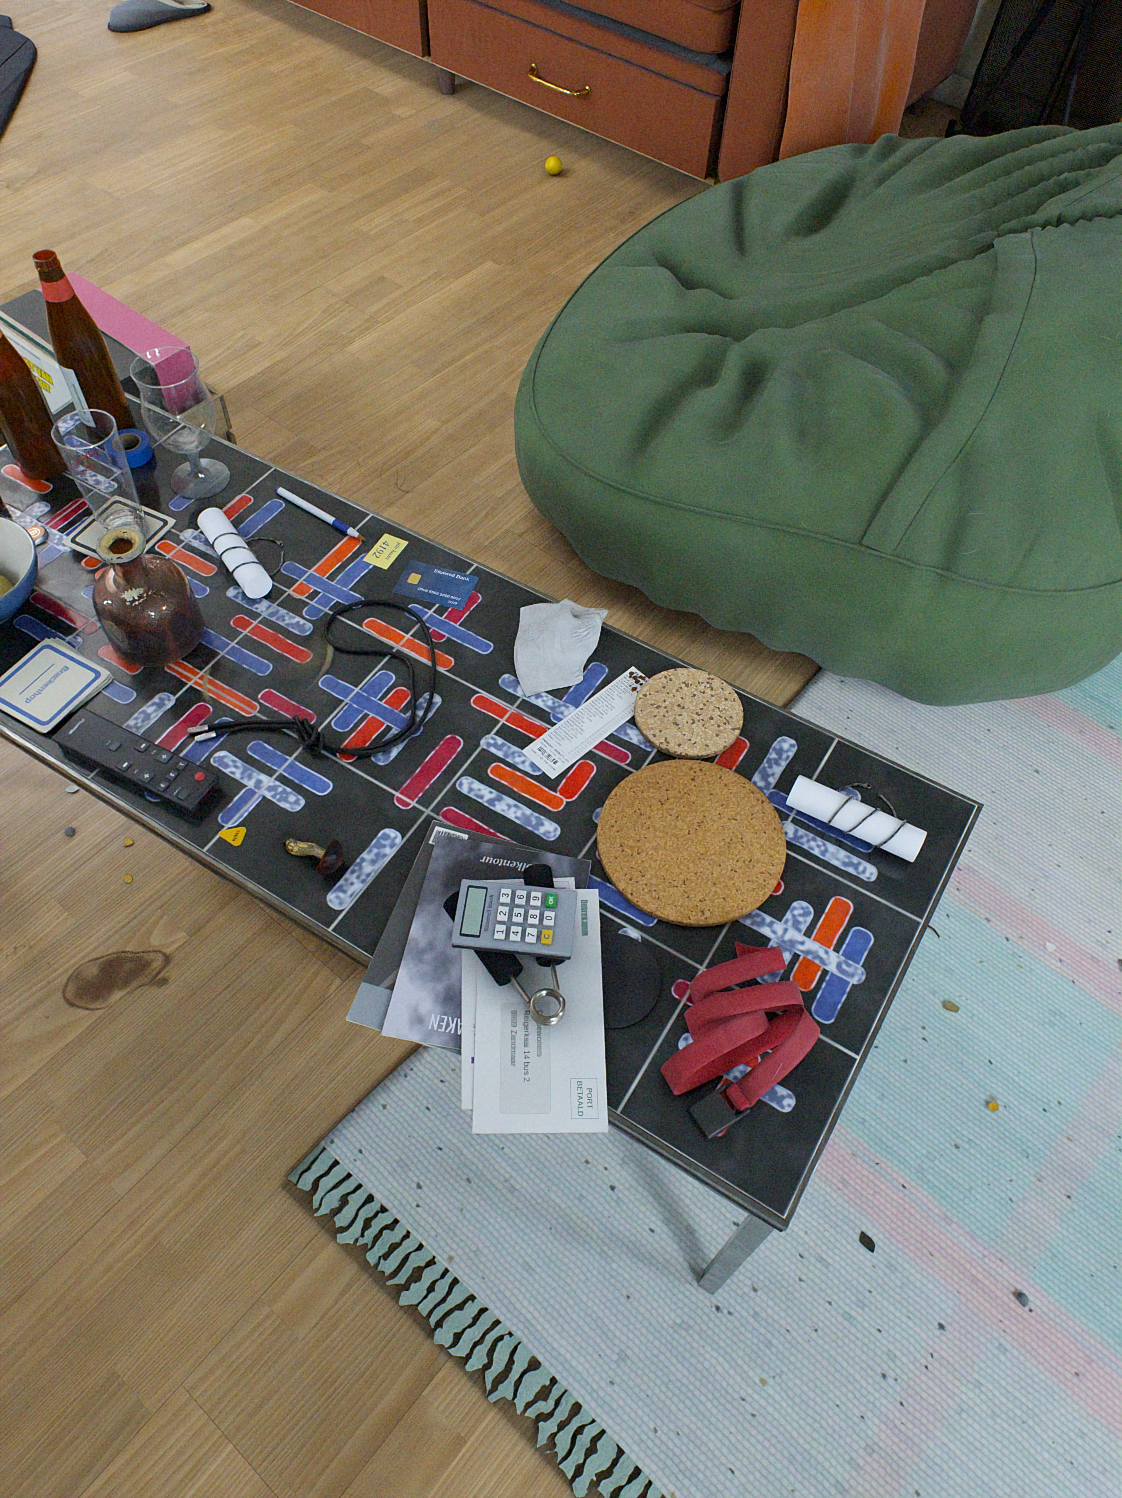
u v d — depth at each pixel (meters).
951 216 1.679
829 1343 1.134
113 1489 1.047
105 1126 1.245
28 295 1.678
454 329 2.165
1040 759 1.583
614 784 1.067
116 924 1.392
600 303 1.765
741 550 1.487
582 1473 1.066
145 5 2.888
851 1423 1.093
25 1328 1.124
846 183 1.947
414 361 2.100
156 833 1.042
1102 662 1.509
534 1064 0.892
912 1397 1.108
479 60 2.544
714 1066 0.903
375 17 2.671
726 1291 1.160
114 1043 1.302
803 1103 0.888
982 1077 1.305
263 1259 1.169
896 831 1.002
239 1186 1.212
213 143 2.569
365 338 2.139
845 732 1.601
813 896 1.000
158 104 2.673
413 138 2.612
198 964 1.364
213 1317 1.135
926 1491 1.062
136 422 1.368
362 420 1.992
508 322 2.185
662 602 1.661
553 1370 1.112
